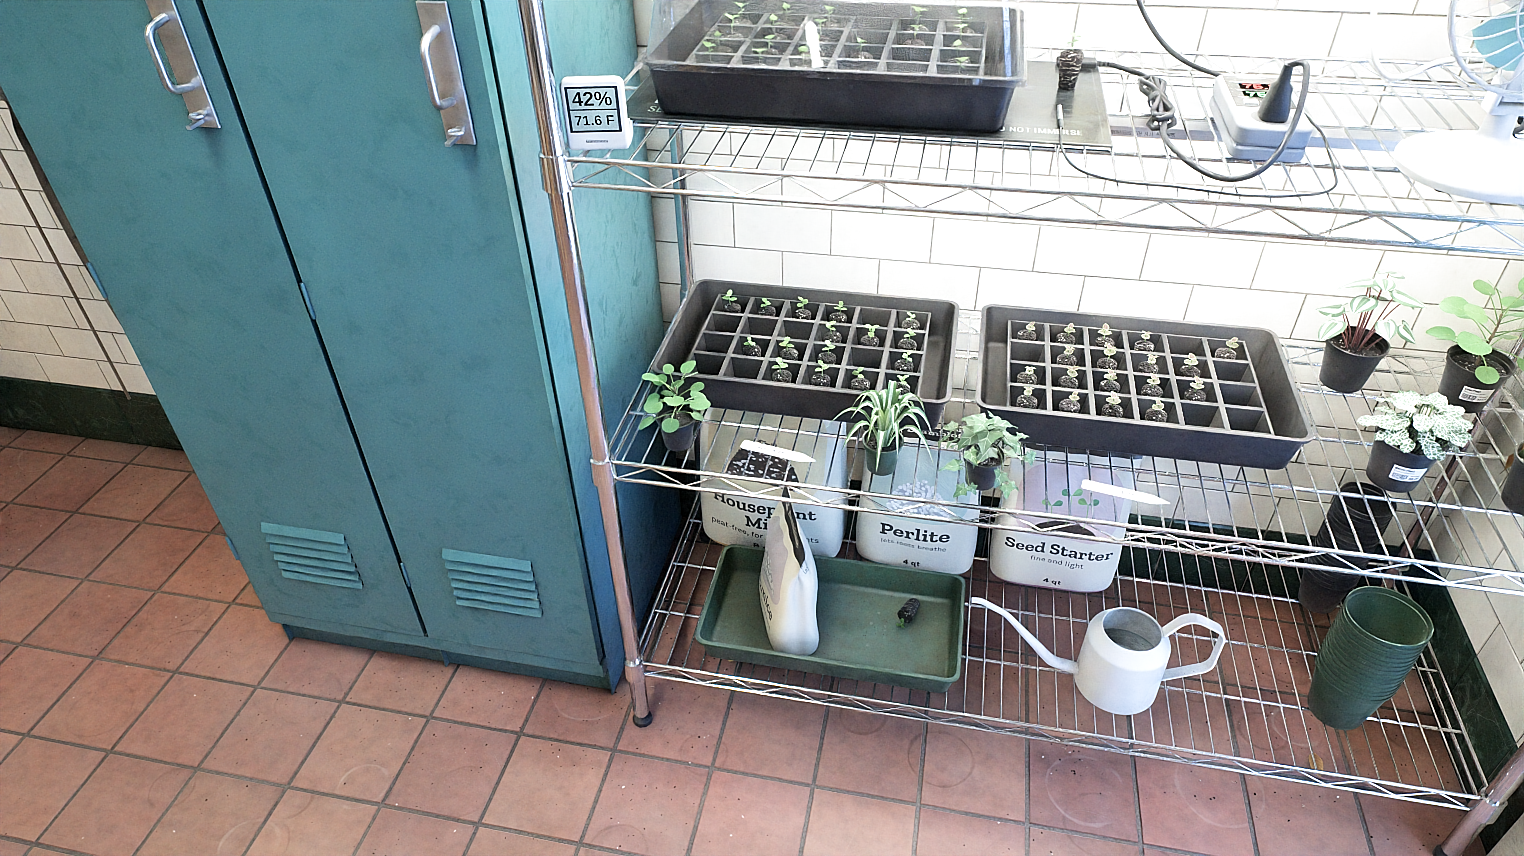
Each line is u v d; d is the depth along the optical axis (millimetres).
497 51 975
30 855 1422
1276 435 1231
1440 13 1151
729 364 1313
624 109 964
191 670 1677
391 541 1460
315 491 1420
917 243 1473
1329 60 1165
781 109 1021
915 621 1530
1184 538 1660
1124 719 1559
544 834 1429
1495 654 1406
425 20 938
